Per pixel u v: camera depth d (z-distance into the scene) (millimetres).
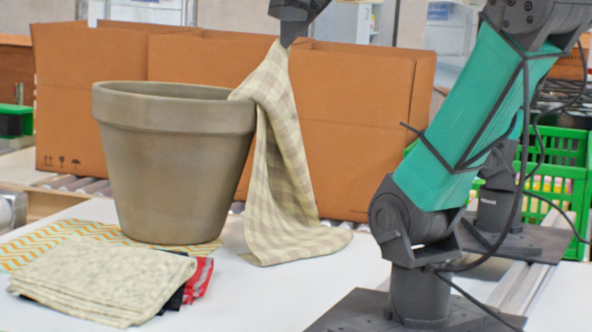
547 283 1394
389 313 1032
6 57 6021
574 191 2122
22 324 1109
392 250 1007
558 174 2124
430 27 3410
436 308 1015
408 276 1010
